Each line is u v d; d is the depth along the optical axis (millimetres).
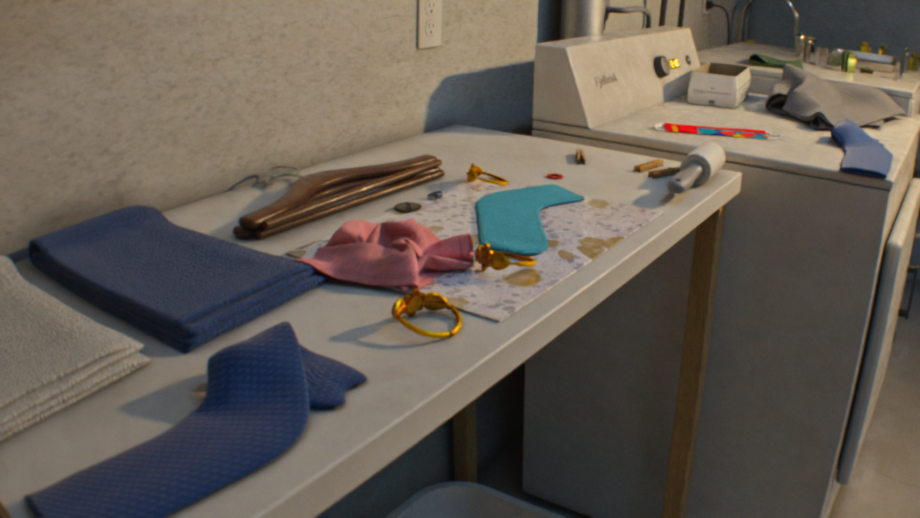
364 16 1320
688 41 2066
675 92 1924
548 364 1724
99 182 918
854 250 1343
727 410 1541
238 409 568
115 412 555
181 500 461
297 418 571
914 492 1884
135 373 617
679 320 1543
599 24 1834
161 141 1001
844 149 1463
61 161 858
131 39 922
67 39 831
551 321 803
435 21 1487
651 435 1642
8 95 765
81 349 596
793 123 1697
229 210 1040
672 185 1148
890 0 3058
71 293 749
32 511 411
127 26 912
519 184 1213
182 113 1025
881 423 2215
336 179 1122
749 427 1526
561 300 826
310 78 1238
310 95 1245
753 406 1511
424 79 1502
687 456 1496
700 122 1646
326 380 628
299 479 513
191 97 1034
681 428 1487
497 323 768
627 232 1029
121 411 558
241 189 1133
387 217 1040
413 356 695
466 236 908
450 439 1820
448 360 692
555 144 1483
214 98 1072
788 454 1499
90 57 869
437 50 1520
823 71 2129
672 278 1528
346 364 672
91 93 882
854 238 1338
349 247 869
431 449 1754
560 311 817
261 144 1171
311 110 1254
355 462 556
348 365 671
